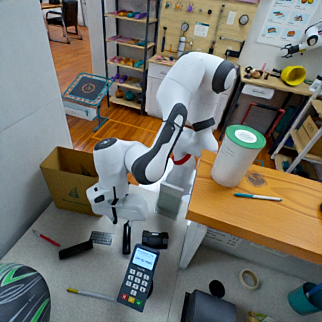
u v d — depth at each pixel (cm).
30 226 83.1
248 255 75.4
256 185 62.5
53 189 76.1
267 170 68.4
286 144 243.5
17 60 57.1
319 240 50.4
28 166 72.6
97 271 69.2
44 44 64.2
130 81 279.7
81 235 77.9
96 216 83.8
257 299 68.2
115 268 70.5
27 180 74.1
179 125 56.6
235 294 68.6
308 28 196.5
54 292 63.5
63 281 65.9
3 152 61.3
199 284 69.7
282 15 204.6
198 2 208.8
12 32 53.5
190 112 82.0
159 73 243.9
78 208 82.4
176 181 104.0
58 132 83.1
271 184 63.5
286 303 68.2
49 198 90.1
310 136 185.9
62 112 81.9
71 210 84.2
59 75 367.2
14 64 56.6
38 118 70.7
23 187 73.2
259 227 51.3
